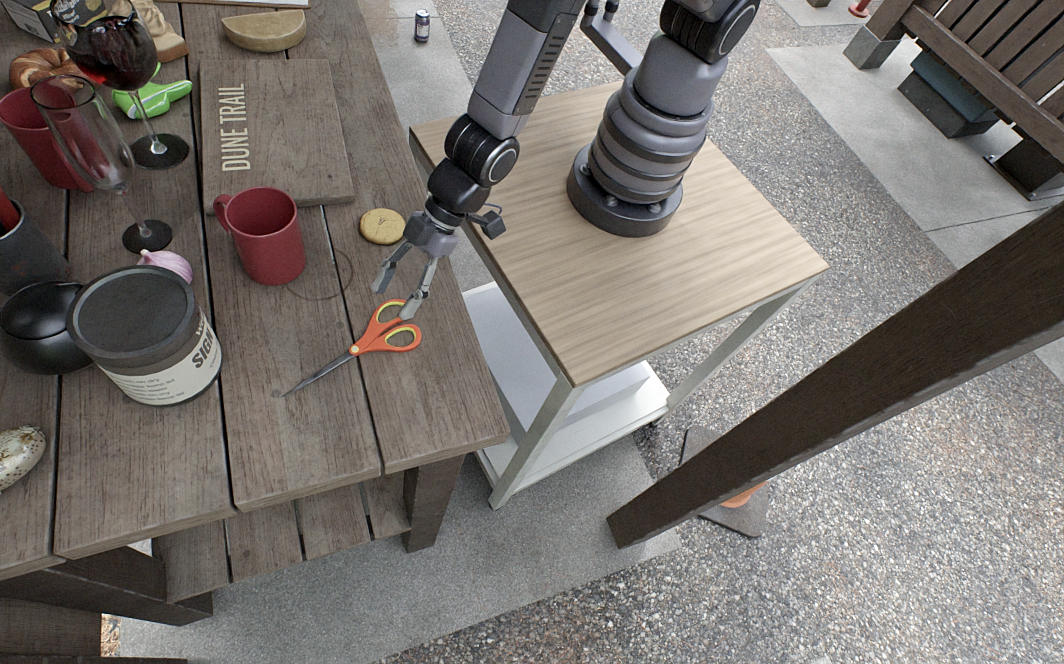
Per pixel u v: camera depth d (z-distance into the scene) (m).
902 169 2.592
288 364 0.668
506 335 1.455
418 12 2.381
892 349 0.649
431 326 0.728
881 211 2.411
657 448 1.645
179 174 0.788
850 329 2.022
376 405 0.660
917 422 1.855
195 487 0.580
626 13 2.910
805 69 2.917
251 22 0.944
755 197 1.089
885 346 0.657
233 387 0.642
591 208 0.952
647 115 0.808
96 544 0.546
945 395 1.936
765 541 1.553
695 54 0.762
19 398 0.597
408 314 0.651
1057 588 1.632
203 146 0.798
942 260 2.309
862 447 1.768
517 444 1.406
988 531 1.689
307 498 1.112
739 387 1.807
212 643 1.216
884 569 1.570
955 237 2.394
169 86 0.840
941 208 2.485
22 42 0.867
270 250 0.661
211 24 0.968
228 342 0.669
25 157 0.758
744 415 1.755
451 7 2.666
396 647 1.270
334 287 0.734
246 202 0.683
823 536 1.589
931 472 1.763
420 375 0.690
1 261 0.597
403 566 1.360
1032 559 1.666
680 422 1.703
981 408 1.933
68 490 0.559
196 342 0.571
